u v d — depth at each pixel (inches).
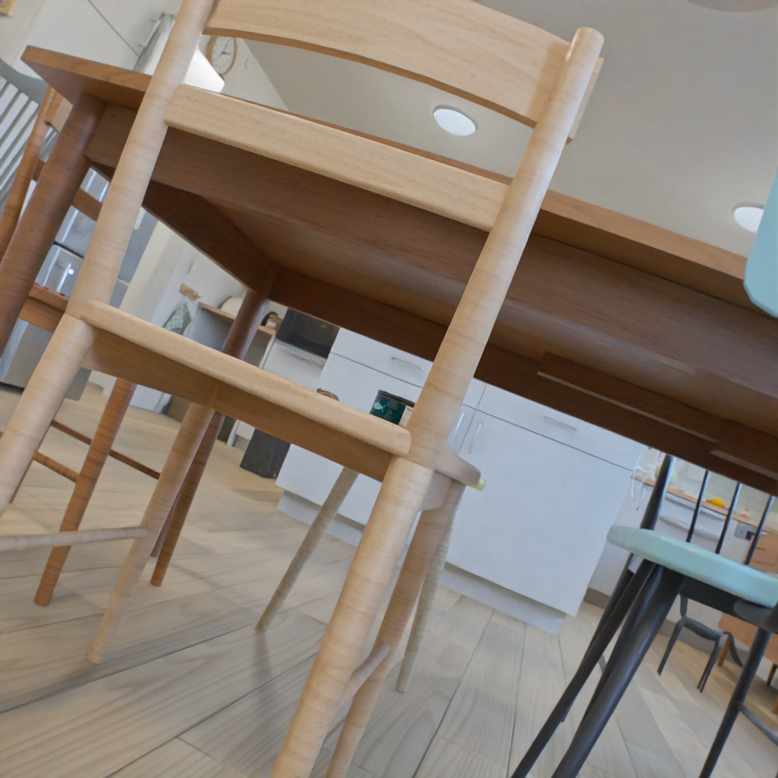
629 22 123.32
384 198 34.47
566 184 199.40
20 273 37.82
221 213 55.08
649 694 94.67
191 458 39.16
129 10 117.87
